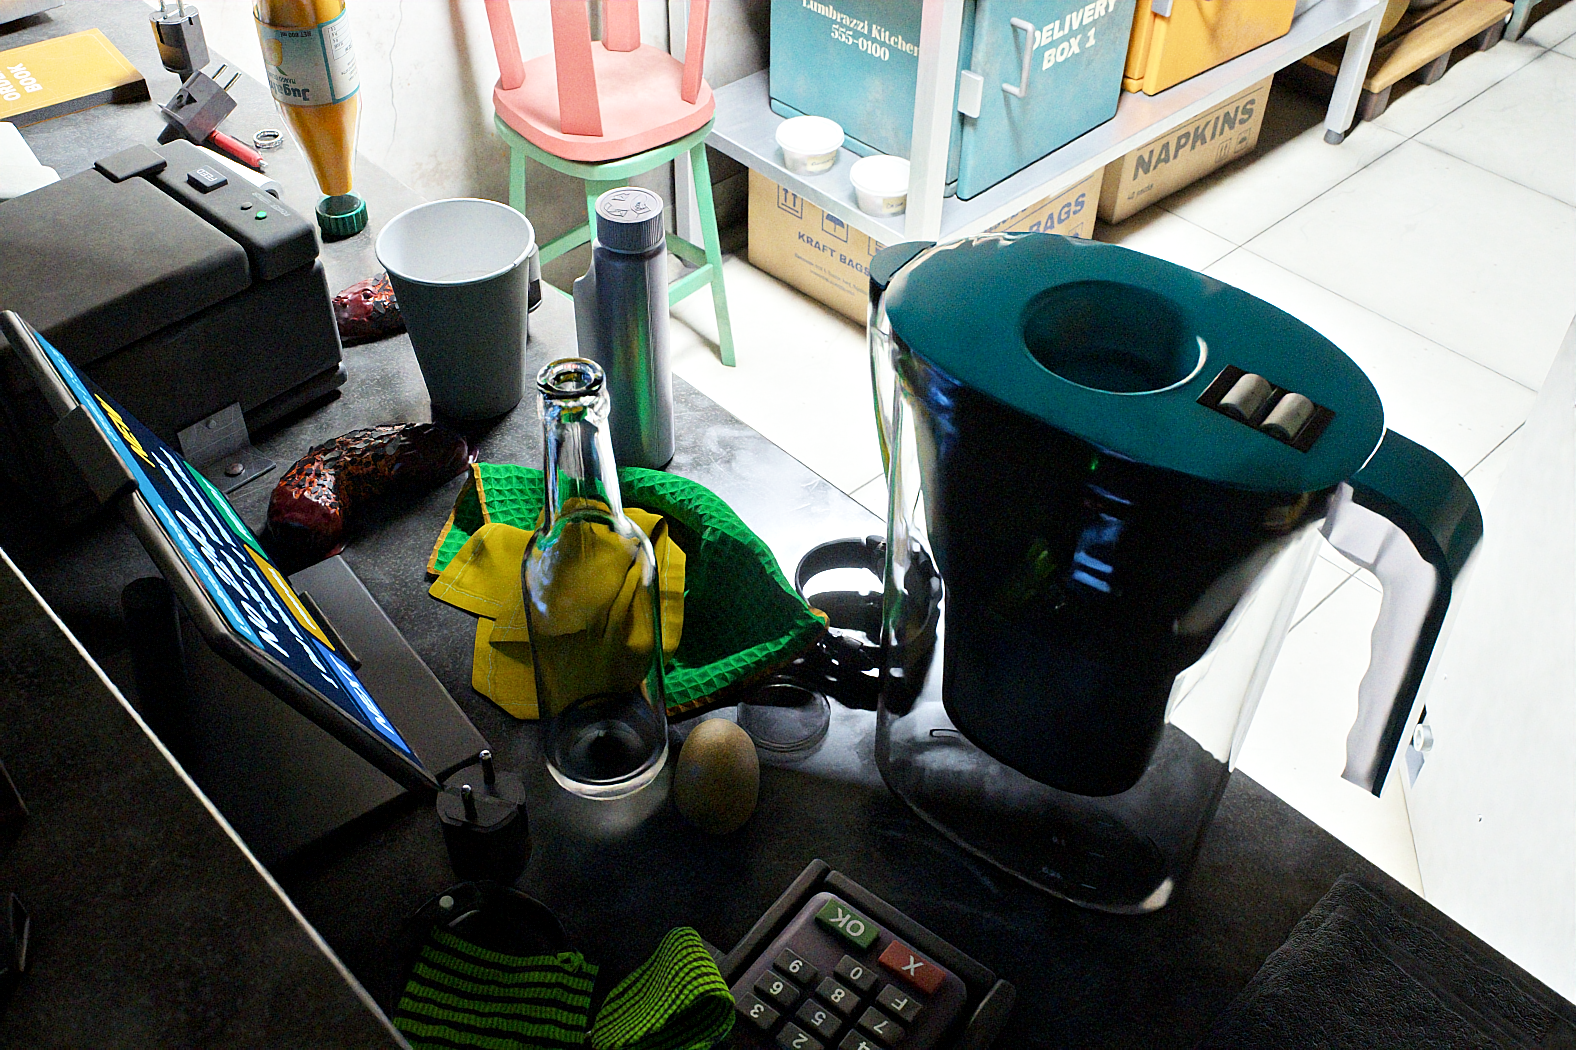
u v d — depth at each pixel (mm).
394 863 696
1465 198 2921
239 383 878
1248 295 549
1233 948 673
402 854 699
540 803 722
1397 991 641
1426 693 548
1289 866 705
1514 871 1509
